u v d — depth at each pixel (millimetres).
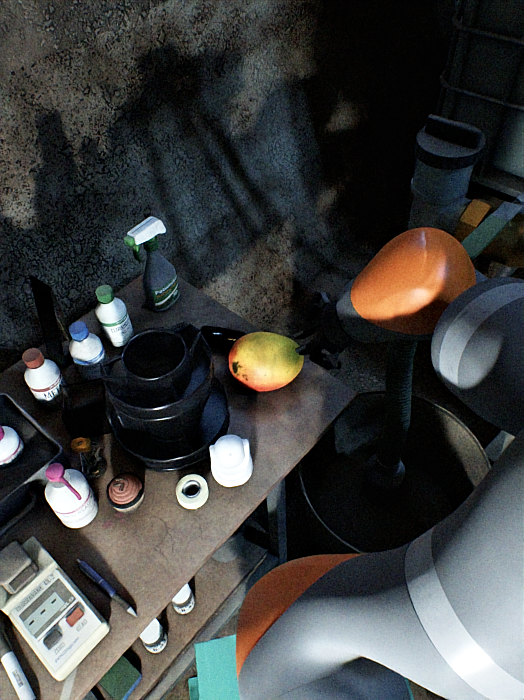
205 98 2045
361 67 2471
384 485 1670
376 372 2119
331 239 2490
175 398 974
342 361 2160
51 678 868
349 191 2550
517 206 865
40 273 1771
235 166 2178
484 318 545
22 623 883
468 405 575
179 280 1387
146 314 1322
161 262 1244
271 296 2304
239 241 2223
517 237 909
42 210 1727
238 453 985
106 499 1038
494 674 452
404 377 1345
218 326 1285
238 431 1110
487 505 436
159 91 1882
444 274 675
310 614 575
